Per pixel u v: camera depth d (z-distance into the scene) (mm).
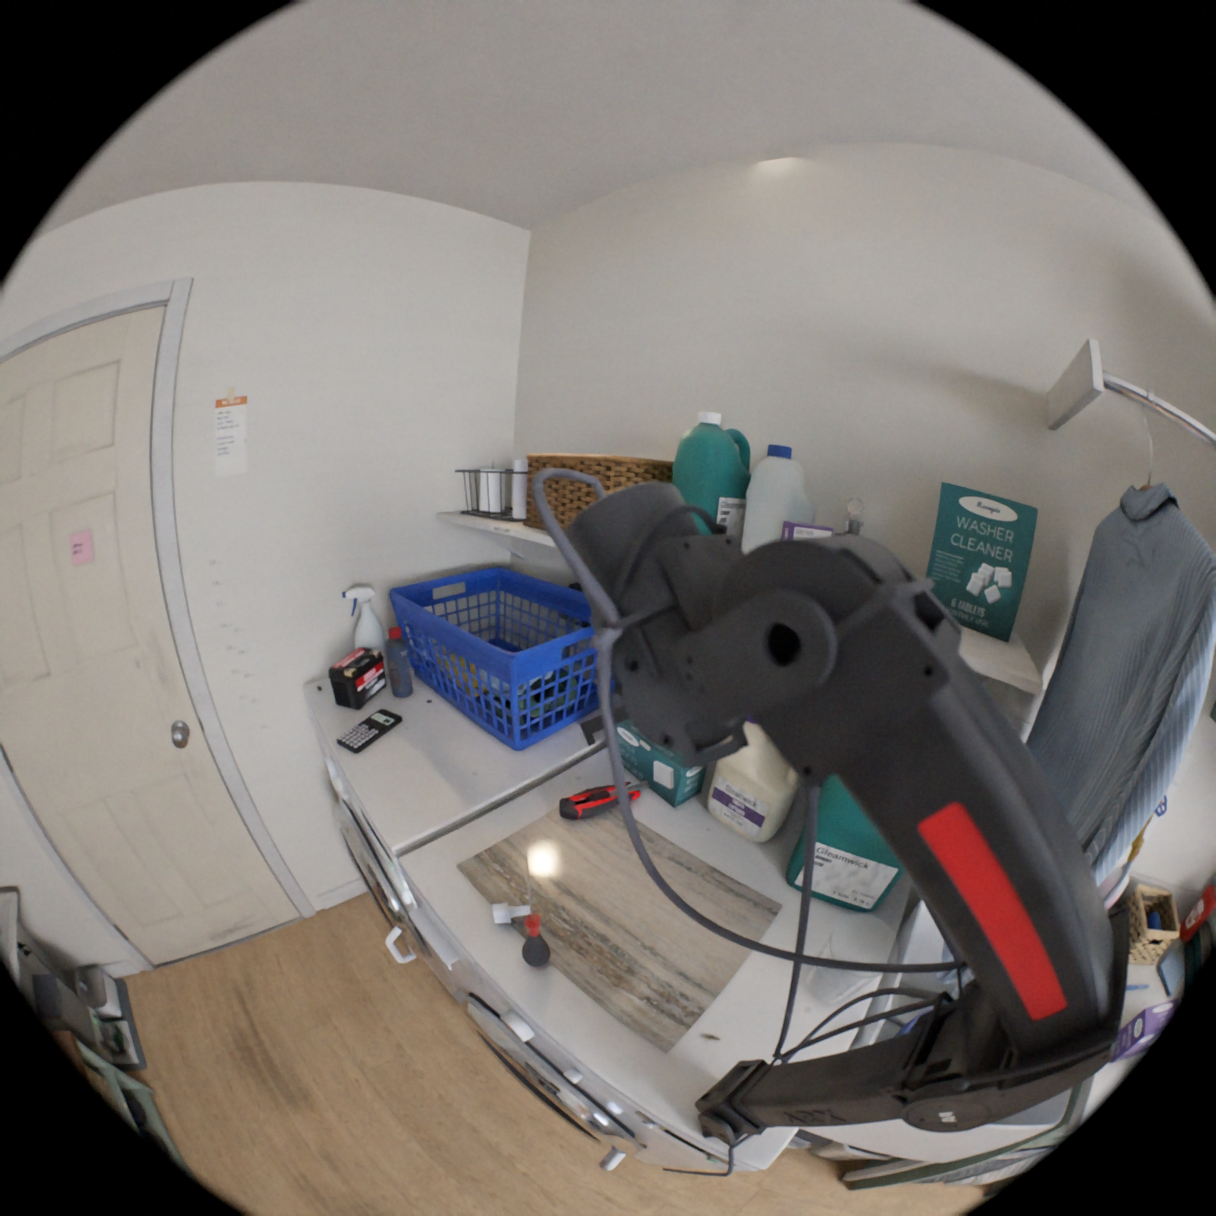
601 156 664
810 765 122
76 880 376
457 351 1117
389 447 1077
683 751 174
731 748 170
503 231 1032
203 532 745
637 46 249
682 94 392
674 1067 306
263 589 914
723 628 133
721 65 276
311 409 870
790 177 548
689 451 727
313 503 962
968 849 84
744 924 505
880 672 101
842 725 112
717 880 588
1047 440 421
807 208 565
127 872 579
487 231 996
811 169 507
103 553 522
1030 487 472
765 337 750
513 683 777
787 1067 188
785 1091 155
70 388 292
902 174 381
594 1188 401
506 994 400
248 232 498
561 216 996
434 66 252
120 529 550
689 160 649
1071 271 228
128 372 430
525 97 412
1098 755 257
